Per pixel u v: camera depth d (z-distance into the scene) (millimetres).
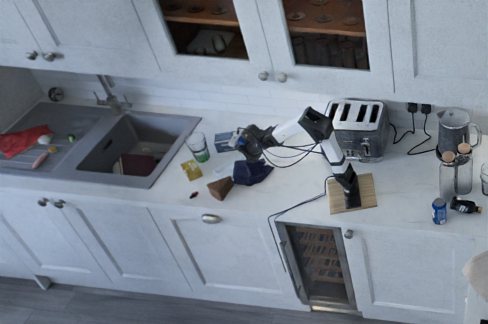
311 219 2426
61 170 2583
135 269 2909
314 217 2432
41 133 2724
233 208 2456
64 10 2223
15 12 2244
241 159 2685
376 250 2575
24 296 3105
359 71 2264
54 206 2598
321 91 2354
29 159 2636
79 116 2877
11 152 2645
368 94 2337
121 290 3152
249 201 2489
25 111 2899
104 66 2383
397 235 2470
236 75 2340
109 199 2485
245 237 2617
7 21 2278
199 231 2624
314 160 2695
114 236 2727
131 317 3031
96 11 2210
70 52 2352
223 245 2679
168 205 2468
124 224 2650
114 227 2676
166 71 2365
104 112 2899
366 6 2057
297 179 2598
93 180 2542
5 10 2243
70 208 2596
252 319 3044
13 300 3085
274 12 2116
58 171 2577
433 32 2111
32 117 2860
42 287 3124
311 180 2596
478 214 2473
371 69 2249
